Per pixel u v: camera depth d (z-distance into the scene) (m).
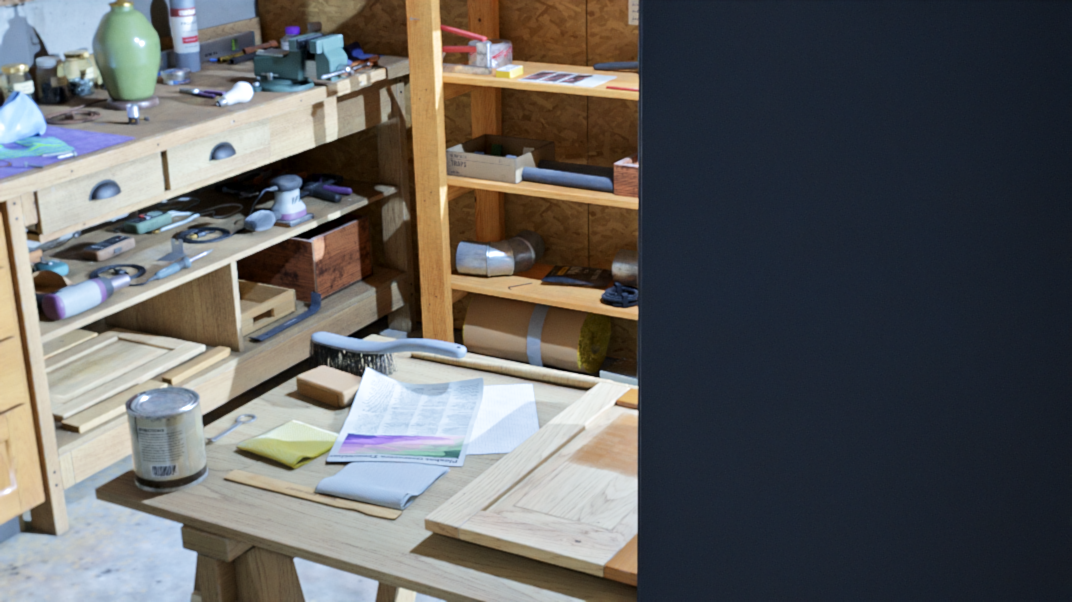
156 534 3.490
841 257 1.256
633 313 4.006
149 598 3.214
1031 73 1.132
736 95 1.257
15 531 3.499
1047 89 1.130
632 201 3.904
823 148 1.233
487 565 1.912
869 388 1.281
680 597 1.452
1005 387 1.221
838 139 1.224
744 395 1.345
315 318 4.268
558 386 2.473
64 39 4.056
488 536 1.913
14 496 3.343
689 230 1.319
